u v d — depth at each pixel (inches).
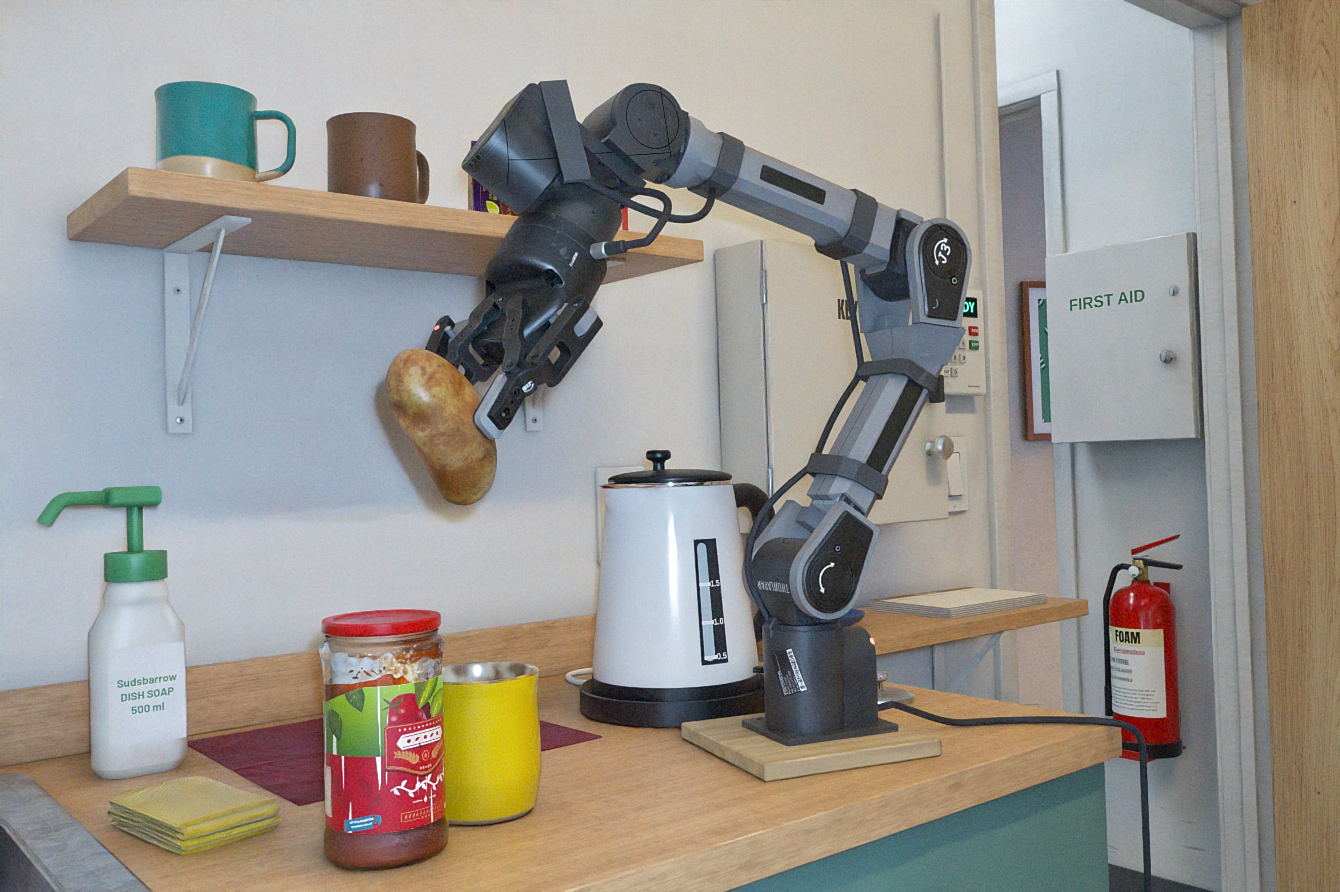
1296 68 92.43
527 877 25.61
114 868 26.54
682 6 57.58
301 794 32.66
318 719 42.53
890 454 37.12
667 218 31.26
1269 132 94.09
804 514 37.68
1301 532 92.52
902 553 66.70
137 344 41.00
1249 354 97.26
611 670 41.04
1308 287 91.91
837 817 30.03
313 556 44.76
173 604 41.46
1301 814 92.76
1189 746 107.66
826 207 36.29
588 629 51.41
